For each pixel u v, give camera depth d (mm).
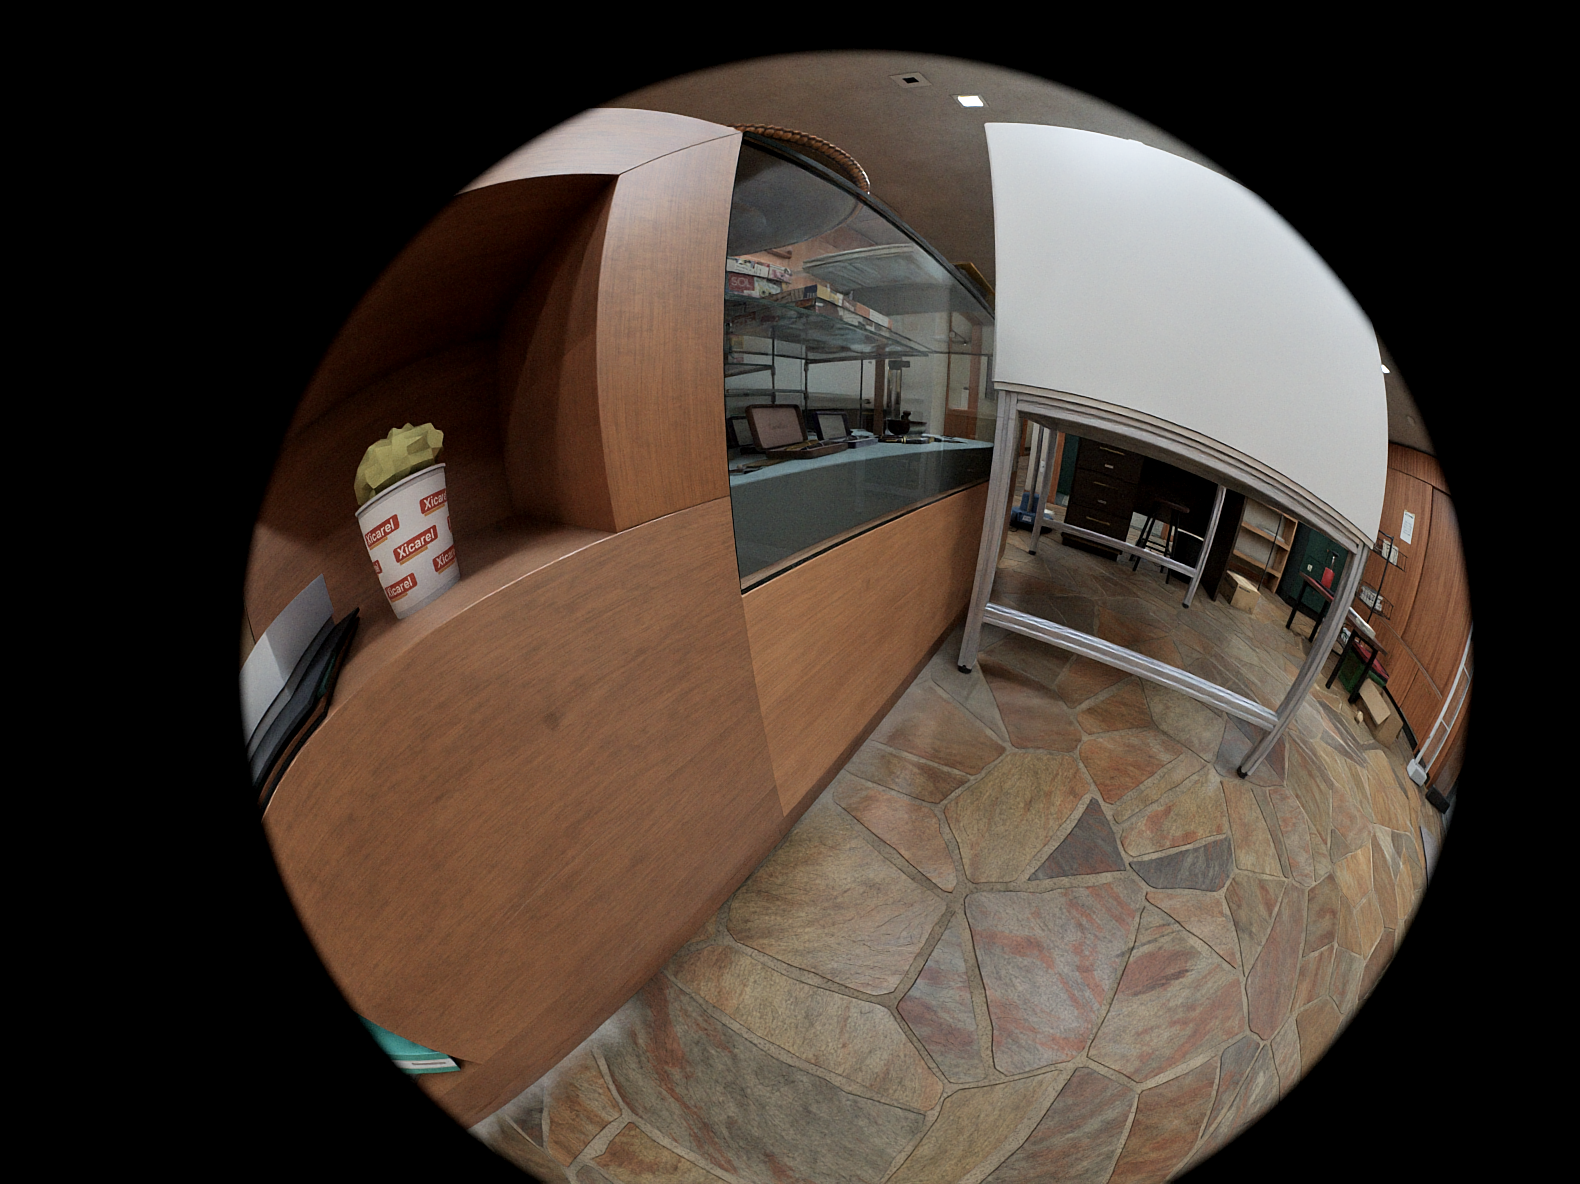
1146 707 960
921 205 1173
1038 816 697
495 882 176
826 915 544
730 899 555
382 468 82
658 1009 365
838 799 742
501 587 163
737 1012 389
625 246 109
